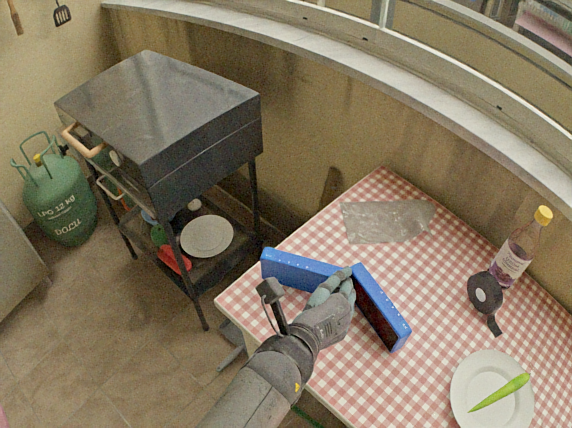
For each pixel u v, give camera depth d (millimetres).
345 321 618
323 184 1231
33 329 1595
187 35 1068
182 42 1115
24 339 1577
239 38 945
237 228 1470
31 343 1569
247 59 1002
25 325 1604
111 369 1524
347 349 755
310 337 552
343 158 1074
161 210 926
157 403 1472
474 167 770
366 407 712
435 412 705
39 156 1344
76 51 1255
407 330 684
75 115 876
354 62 773
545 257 777
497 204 793
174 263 1372
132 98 886
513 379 672
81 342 1570
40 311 1630
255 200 1232
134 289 1663
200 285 1377
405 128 834
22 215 1673
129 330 1589
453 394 699
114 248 1752
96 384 1500
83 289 1670
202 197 1536
